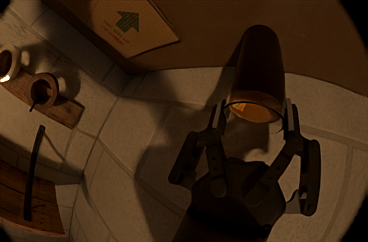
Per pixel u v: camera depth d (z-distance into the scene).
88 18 0.192
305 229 0.057
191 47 0.234
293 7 0.059
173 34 0.201
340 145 0.071
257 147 0.164
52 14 0.167
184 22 0.178
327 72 0.090
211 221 0.066
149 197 0.218
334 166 0.069
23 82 0.170
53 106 0.279
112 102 0.475
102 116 0.452
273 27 0.108
